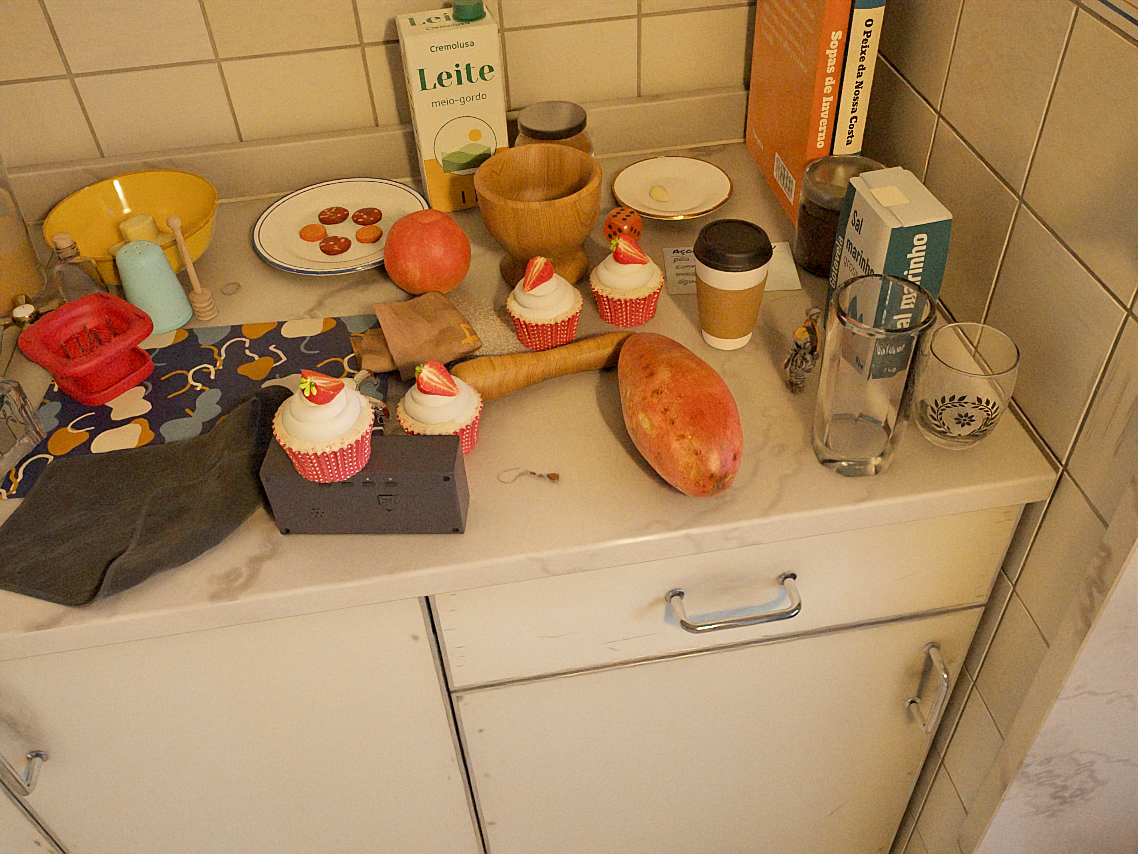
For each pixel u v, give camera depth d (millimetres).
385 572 728
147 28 1015
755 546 801
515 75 1109
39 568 742
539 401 858
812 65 931
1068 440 762
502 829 1056
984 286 853
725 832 1147
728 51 1130
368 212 1080
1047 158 739
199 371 903
